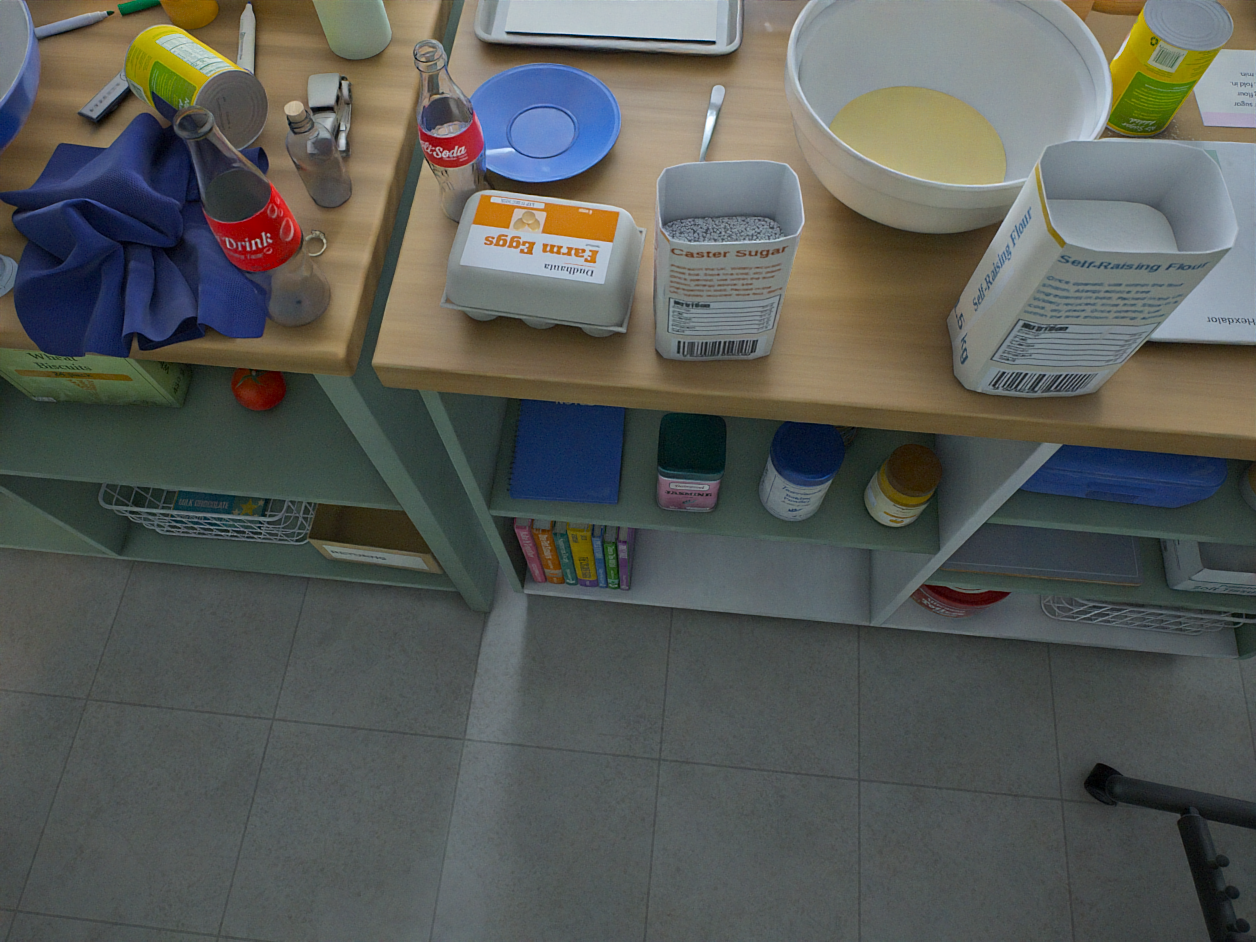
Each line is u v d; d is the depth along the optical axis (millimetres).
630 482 1107
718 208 671
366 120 843
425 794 1449
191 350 750
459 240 709
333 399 855
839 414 741
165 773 1465
